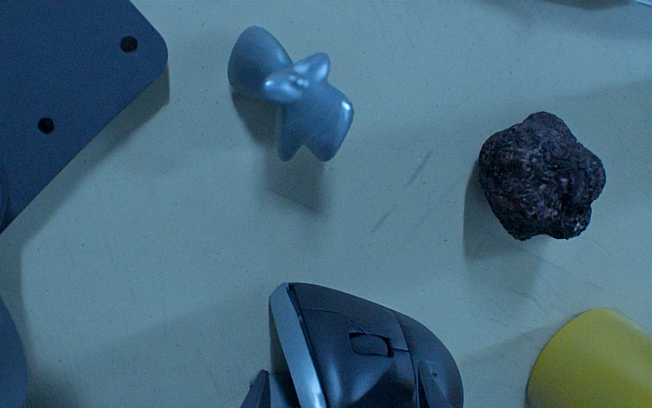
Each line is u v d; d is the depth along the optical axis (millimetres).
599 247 291
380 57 230
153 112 213
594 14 249
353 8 221
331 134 202
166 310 238
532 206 220
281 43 218
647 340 264
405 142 243
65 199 214
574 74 256
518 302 286
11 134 191
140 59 196
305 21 218
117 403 244
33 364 229
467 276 272
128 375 242
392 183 247
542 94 254
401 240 257
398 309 267
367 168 242
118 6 189
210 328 245
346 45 225
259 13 213
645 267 306
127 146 214
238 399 260
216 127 221
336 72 227
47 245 217
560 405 274
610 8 251
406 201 252
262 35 205
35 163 197
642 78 267
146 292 233
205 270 237
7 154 193
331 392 209
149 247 228
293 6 215
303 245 245
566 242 283
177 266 233
